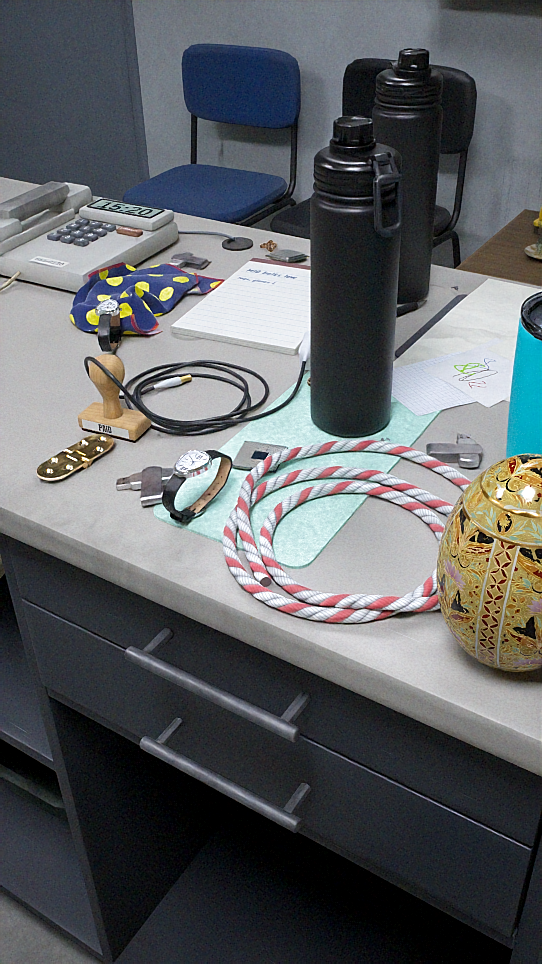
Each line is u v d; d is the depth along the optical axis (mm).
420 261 1023
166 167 3326
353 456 798
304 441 819
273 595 646
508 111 2569
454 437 822
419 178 966
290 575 678
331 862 1384
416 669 599
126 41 3152
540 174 2608
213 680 753
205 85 2888
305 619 640
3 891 1380
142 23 3075
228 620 663
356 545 704
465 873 697
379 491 743
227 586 670
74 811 1071
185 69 2893
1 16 3414
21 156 3725
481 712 569
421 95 920
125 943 1283
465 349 952
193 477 779
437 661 605
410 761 664
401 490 751
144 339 999
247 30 2878
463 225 2813
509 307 1029
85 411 845
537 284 2196
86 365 831
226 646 718
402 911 1319
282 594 662
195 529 721
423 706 593
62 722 990
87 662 856
